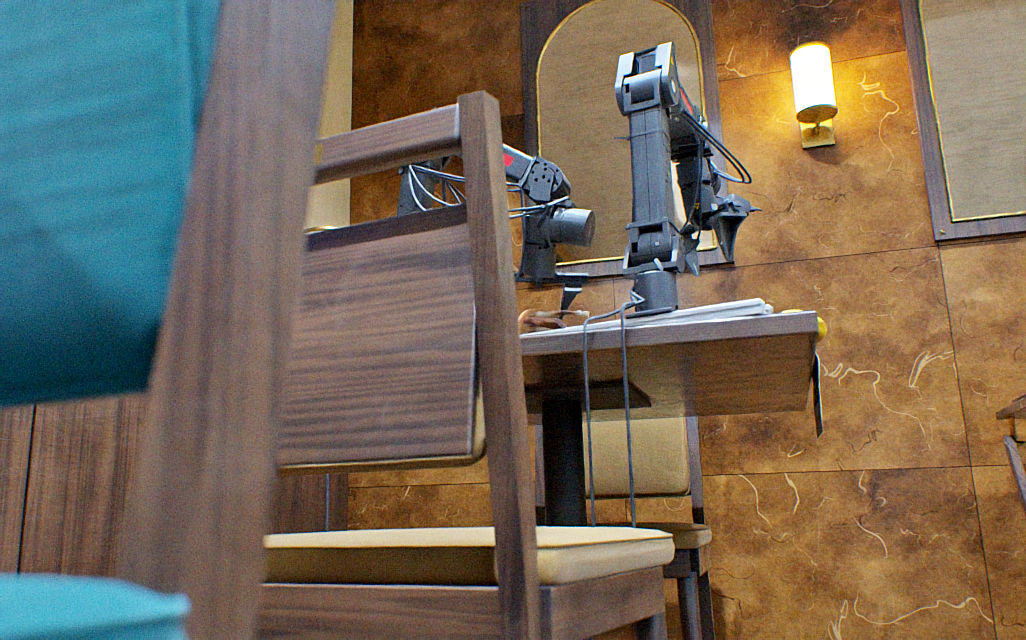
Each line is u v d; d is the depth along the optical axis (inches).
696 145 61.96
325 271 35.17
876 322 95.29
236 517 10.60
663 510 98.10
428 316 32.13
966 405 90.79
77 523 68.00
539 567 30.56
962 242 94.30
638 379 57.99
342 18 123.19
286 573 35.06
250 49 12.43
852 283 96.95
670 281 49.23
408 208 61.03
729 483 96.50
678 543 65.49
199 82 12.61
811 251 99.10
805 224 99.95
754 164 103.32
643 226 50.94
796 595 91.98
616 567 36.13
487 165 31.08
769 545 93.86
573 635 31.57
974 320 92.28
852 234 98.08
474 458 30.52
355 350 33.11
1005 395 89.86
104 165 12.62
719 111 105.19
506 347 30.46
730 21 108.14
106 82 12.72
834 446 93.94
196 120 12.50
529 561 30.01
